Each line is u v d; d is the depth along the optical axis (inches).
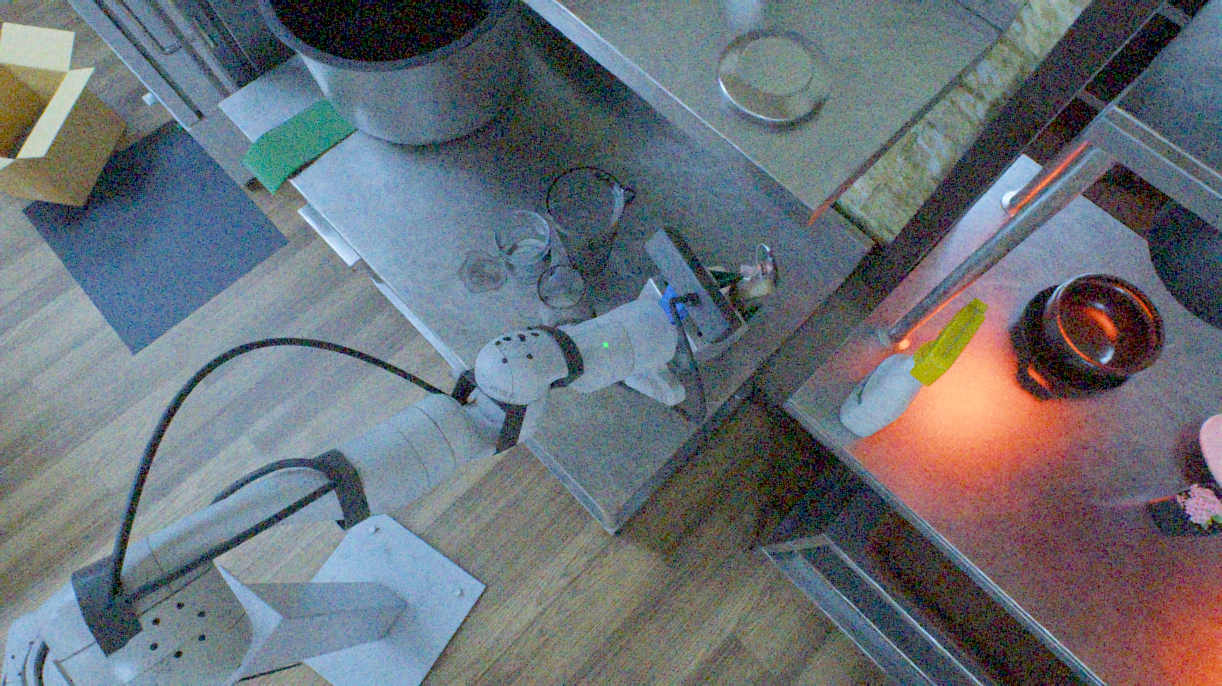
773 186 22.27
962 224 38.01
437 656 62.16
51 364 72.29
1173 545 31.79
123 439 69.48
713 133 22.74
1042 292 35.48
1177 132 17.74
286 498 17.95
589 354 23.97
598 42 24.21
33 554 65.26
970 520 32.06
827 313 48.32
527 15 47.06
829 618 59.89
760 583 65.39
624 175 42.74
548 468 63.04
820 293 39.95
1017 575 31.19
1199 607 30.81
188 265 76.77
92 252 77.17
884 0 24.78
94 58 87.47
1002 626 40.36
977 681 39.97
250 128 43.59
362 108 39.00
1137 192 82.58
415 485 20.10
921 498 32.40
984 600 40.88
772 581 65.48
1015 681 39.14
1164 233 25.51
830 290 40.03
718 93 23.09
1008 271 36.97
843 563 51.25
